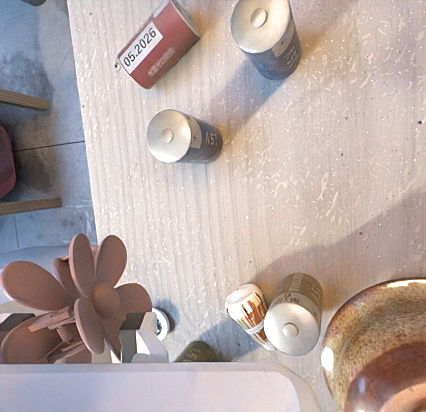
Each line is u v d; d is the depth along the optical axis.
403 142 0.202
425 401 0.139
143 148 0.277
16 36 1.368
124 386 0.097
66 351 0.140
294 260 0.240
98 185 0.302
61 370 0.103
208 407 0.090
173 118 0.196
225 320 0.271
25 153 1.451
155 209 0.282
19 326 0.137
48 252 1.285
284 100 0.226
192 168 0.262
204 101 0.249
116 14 0.268
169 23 0.216
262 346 0.261
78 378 0.100
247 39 0.172
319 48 0.213
